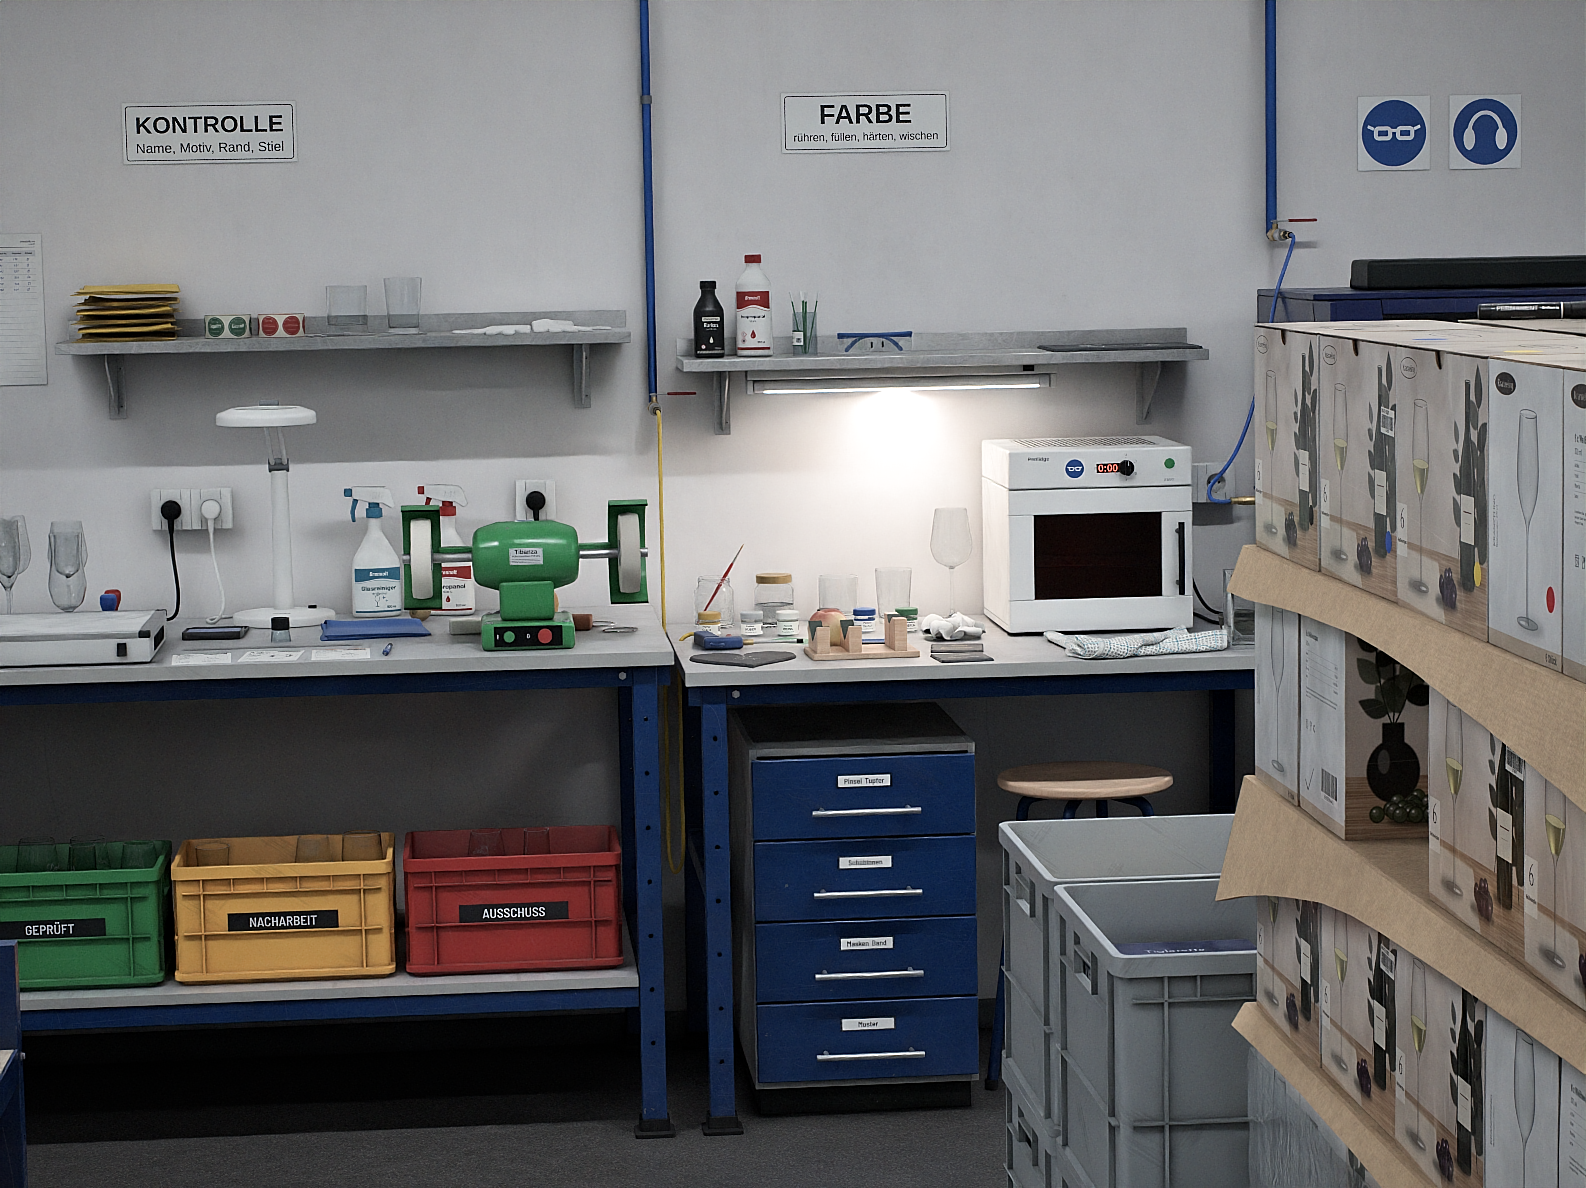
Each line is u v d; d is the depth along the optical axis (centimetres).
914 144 689.2
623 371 689.0
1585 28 699.6
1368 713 313.2
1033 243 693.9
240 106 676.1
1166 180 695.0
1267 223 694.6
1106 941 368.9
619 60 682.3
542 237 684.6
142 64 673.8
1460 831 277.4
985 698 703.1
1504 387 261.7
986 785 705.1
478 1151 623.1
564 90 681.9
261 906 626.3
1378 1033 305.0
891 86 687.8
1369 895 299.5
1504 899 266.1
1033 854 441.8
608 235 685.8
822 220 689.4
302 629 662.8
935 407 695.6
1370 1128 305.2
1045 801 706.6
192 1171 613.4
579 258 685.8
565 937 632.1
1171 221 696.0
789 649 650.5
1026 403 697.3
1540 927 256.4
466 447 687.7
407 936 633.4
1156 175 694.7
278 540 671.1
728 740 685.9
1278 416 335.5
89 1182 607.6
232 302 680.4
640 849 625.0
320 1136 635.2
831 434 694.3
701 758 691.2
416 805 694.6
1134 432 700.0
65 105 673.3
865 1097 646.0
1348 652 312.4
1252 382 701.1
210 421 682.5
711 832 625.8
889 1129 632.8
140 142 675.1
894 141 688.8
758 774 631.4
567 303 686.5
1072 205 693.8
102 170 675.3
